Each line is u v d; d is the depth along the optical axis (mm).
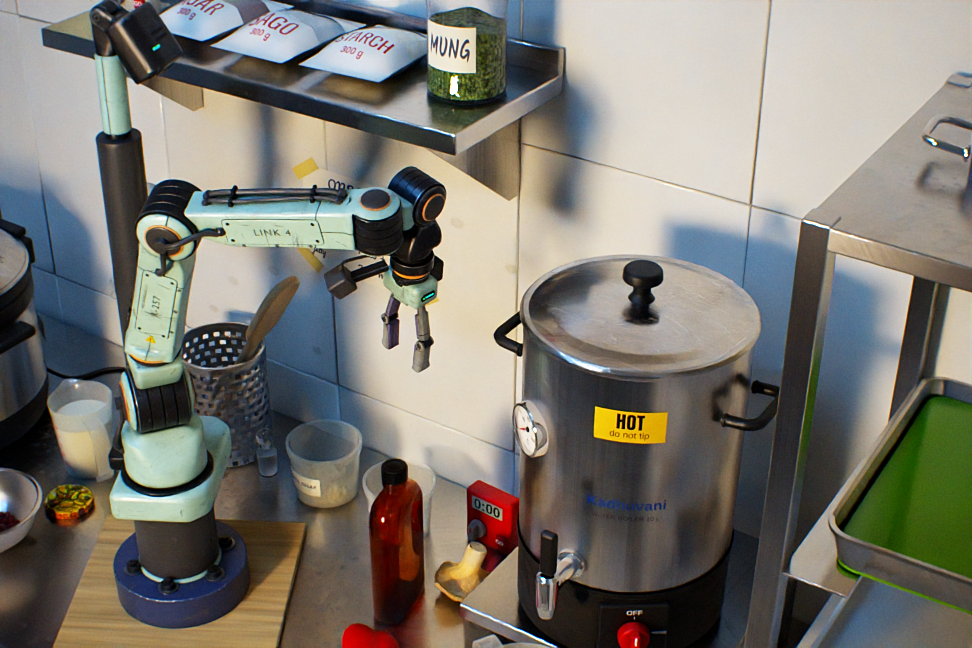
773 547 1261
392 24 1740
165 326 1557
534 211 1766
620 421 1388
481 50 1533
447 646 1760
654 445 1400
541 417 1446
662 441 1399
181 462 1689
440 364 1968
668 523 1454
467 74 1544
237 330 2088
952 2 1368
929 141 1187
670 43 1561
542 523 1509
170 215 1431
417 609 1818
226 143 2011
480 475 2021
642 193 1668
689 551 1487
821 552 1297
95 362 2306
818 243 1106
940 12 1379
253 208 1428
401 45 1624
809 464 1703
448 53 1534
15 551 1895
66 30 1773
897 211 1125
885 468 1357
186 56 1689
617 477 1423
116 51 1531
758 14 1488
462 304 1898
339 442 2128
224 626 1766
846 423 1649
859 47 1443
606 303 1442
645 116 1619
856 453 1659
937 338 1537
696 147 1600
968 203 1141
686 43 1550
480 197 1802
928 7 1384
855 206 1131
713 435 1422
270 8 1775
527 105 1601
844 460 1673
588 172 1697
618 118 1640
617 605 1502
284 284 1888
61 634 1744
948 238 1086
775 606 1291
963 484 1336
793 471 1214
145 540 1743
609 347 1384
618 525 1453
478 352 1919
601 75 1627
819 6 1447
